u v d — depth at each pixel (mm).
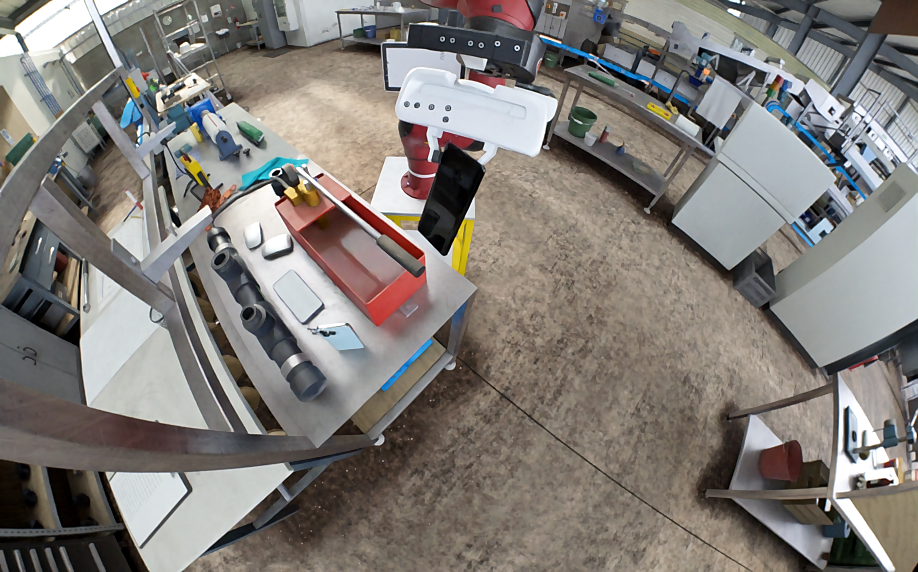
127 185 2292
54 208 132
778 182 1139
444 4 479
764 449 909
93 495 586
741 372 1437
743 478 851
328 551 901
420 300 702
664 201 2417
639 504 1043
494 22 236
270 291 687
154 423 160
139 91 725
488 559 935
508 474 1179
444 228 399
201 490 379
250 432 477
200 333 581
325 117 2859
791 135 891
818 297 1169
